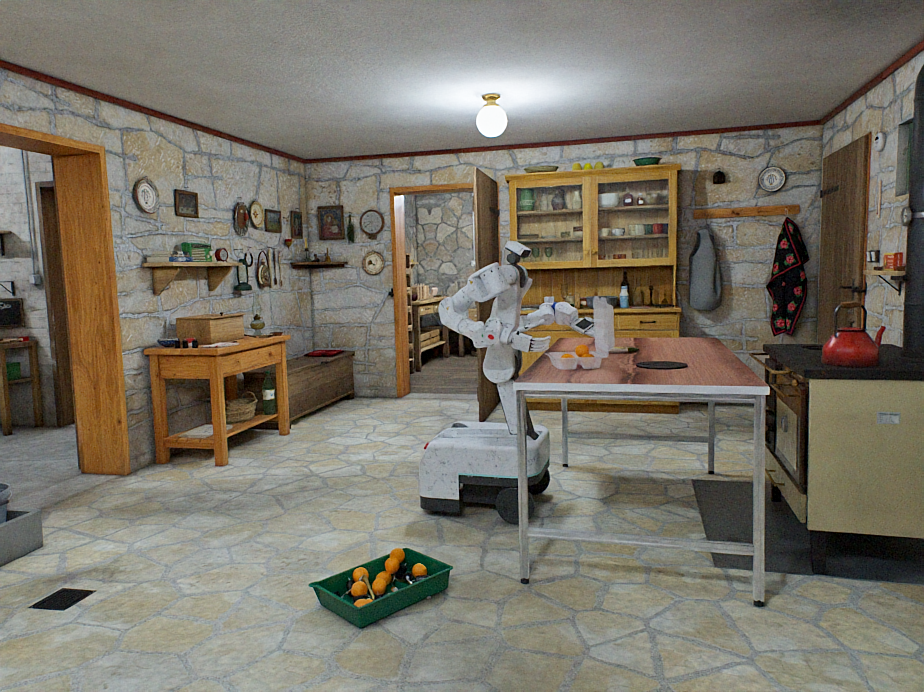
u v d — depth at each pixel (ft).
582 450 15.005
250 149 18.780
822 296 17.609
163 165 15.362
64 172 13.769
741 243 18.912
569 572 9.076
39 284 18.772
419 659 7.167
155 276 14.955
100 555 10.140
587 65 12.425
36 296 18.842
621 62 12.317
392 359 21.770
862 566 9.091
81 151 13.333
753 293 18.967
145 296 14.775
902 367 8.640
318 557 9.772
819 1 9.832
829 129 17.600
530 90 14.026
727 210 18.858
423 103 14.851
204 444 14.656
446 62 11.986
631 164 19.395
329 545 10.187
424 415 19.051
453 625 7.815
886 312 13.580
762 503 7.968
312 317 22.302
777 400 10.283
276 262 20.106
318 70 12.277
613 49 11.567
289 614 8.187
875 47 12.094
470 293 10.592
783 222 18.614
